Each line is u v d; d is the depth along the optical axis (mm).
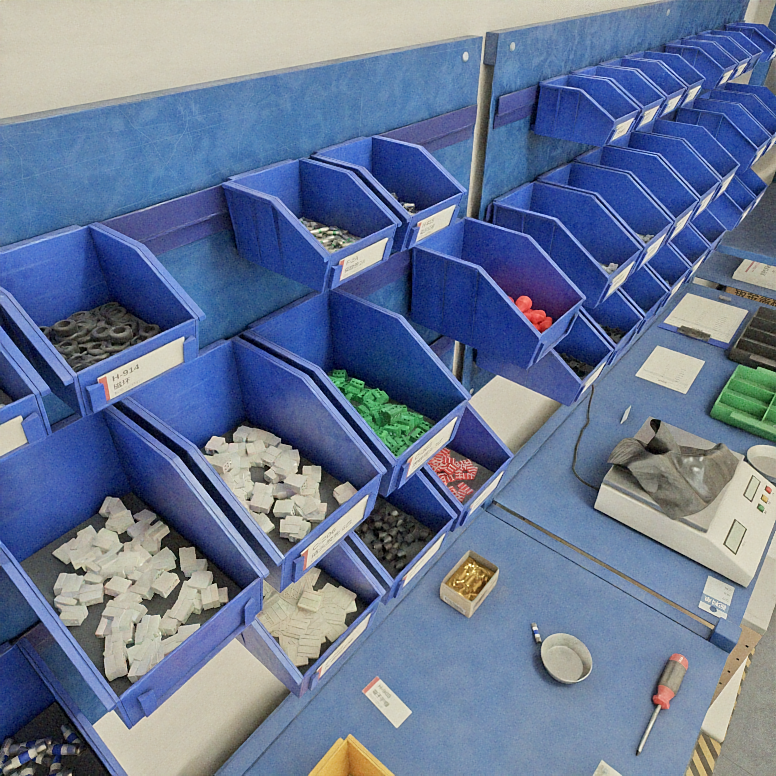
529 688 1046
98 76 455
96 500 569
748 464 1494
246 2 525
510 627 1139
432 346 988
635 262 966
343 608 699
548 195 1020
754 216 2829
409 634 1127
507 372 1103
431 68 719
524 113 931
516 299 902
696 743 1618
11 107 419
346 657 1085
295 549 491
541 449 1535
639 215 1081
